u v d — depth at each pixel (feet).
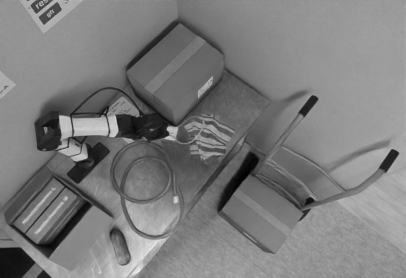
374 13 2.751
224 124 4.743
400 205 7.236
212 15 4.356
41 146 3.229
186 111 4.621
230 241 6.912
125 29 4.106
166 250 6.827
